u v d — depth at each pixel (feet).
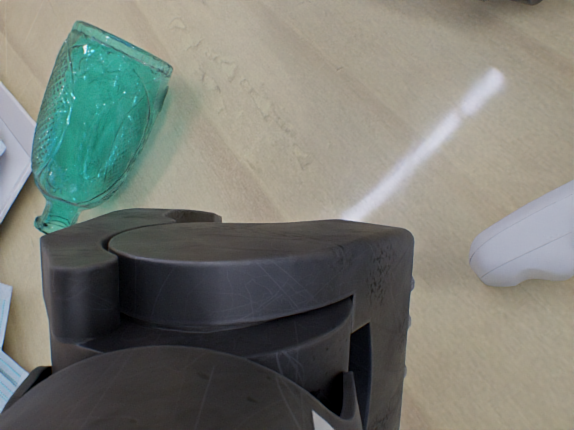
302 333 0.257
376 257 0.346
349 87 0.932
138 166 1.218
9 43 1.861
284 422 0.171
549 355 0.640
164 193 1.138
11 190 1.457
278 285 0.268
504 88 0.768
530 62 0.756
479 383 0.676
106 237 0.309
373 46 0.927
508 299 0.685
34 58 1.704
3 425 0.165
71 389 0.173
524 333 0.663
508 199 0.721
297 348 0.239
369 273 0.339
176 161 1.145
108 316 0.246
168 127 1.195
